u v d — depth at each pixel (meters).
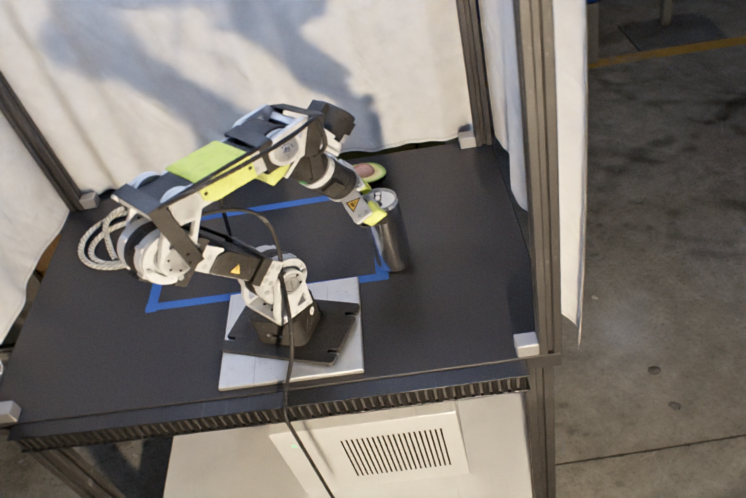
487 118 1.357
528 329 1.039
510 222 1.222
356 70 1.312
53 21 1.226
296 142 0.885
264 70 1.312
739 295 2.055
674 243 2.259
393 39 1.284
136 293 1.248
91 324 1.207
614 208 2.433
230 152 0.858
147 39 1.252
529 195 0.786
